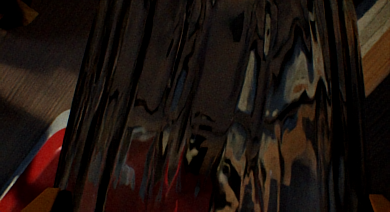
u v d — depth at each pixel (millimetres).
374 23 557
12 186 538
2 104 546
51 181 520
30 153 569
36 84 542
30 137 571
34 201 141
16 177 570
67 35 522
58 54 530
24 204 529
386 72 311
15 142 571
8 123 558
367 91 316
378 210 139
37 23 511
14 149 575
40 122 564
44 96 550
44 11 506
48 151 512
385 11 552
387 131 333
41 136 573
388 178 353
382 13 554
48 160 510
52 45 525
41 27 513
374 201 143
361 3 572
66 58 534
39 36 518
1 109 549
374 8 560
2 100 544
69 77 545
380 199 144
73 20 516
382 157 343
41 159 516
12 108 551
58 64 536
